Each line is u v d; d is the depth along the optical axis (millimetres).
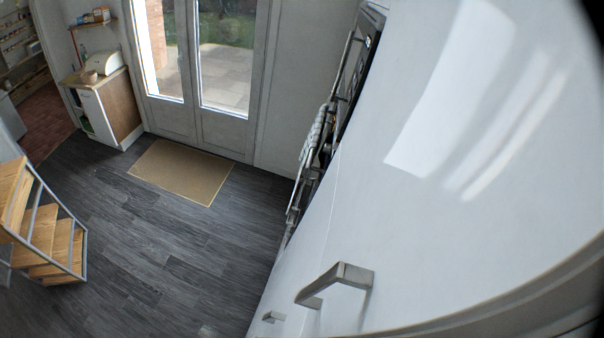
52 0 1399
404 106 196
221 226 1867
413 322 86
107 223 1798
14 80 3177
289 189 2149
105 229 1758
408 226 136
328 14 1054
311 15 1102
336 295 224
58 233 1417
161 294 1468
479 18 65
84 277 1437
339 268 165
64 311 1245
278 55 1395
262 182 2188
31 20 2855
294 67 1416
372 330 122
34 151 2350
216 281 1568
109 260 1586
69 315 1235
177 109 2178
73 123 2740
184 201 2004
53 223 1242
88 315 1272
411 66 187
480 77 75
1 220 691
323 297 264
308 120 1689
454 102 104
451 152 103
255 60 1488
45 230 1198
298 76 1455
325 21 1095
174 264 1628
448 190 99
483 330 60
